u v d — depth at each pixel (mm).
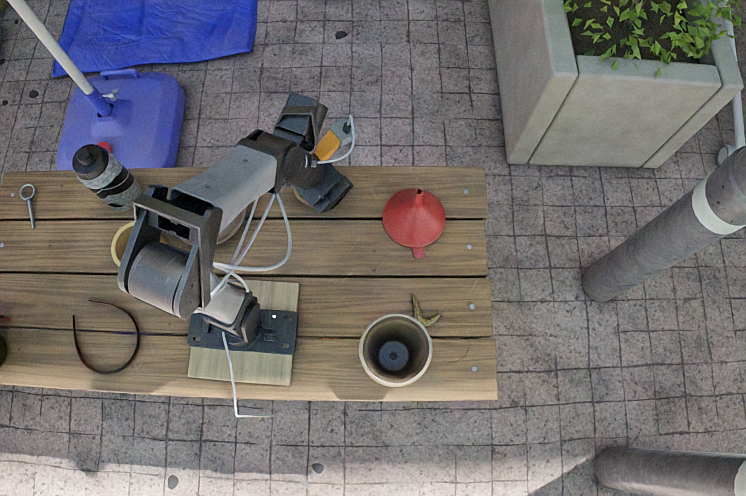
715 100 1326
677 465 1044
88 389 909
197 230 541
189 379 915
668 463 1083
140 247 559
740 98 1700
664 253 1157
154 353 929
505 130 1759
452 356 925
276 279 969
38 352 928
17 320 947
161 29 1937
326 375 917
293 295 951
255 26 1938
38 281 970
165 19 1954
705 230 993
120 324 945
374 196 1016
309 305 954
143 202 531
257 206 1012
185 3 1977
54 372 917
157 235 586
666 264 1201
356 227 998
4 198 1025
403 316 848
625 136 1543
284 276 984
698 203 976
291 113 774
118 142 1661
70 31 1942
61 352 928
